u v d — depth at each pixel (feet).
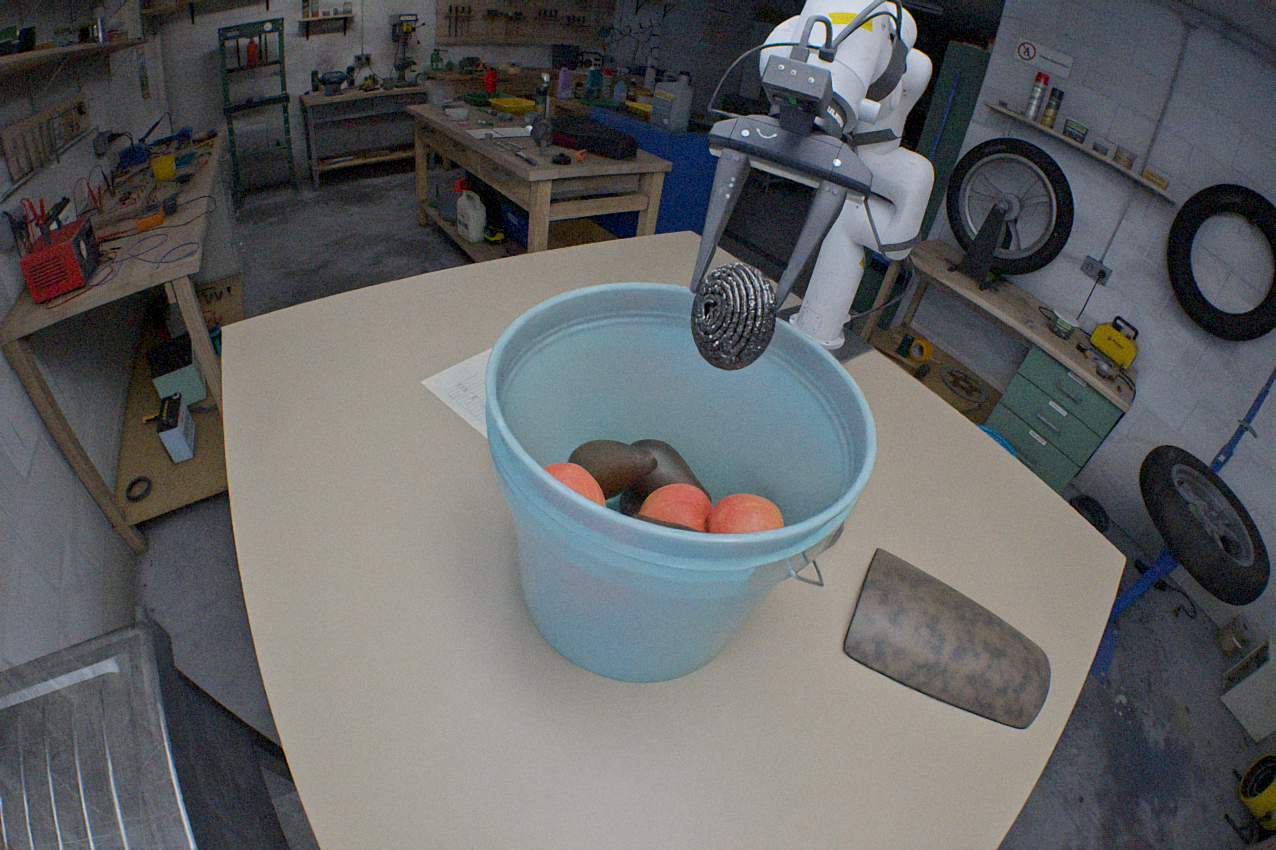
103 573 3.361
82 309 2.750
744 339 1.149
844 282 3.073
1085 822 3.136
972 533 2.288
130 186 4.158
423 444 2.287
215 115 10.671
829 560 2.089
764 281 1.138
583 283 3.612
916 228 2.647
